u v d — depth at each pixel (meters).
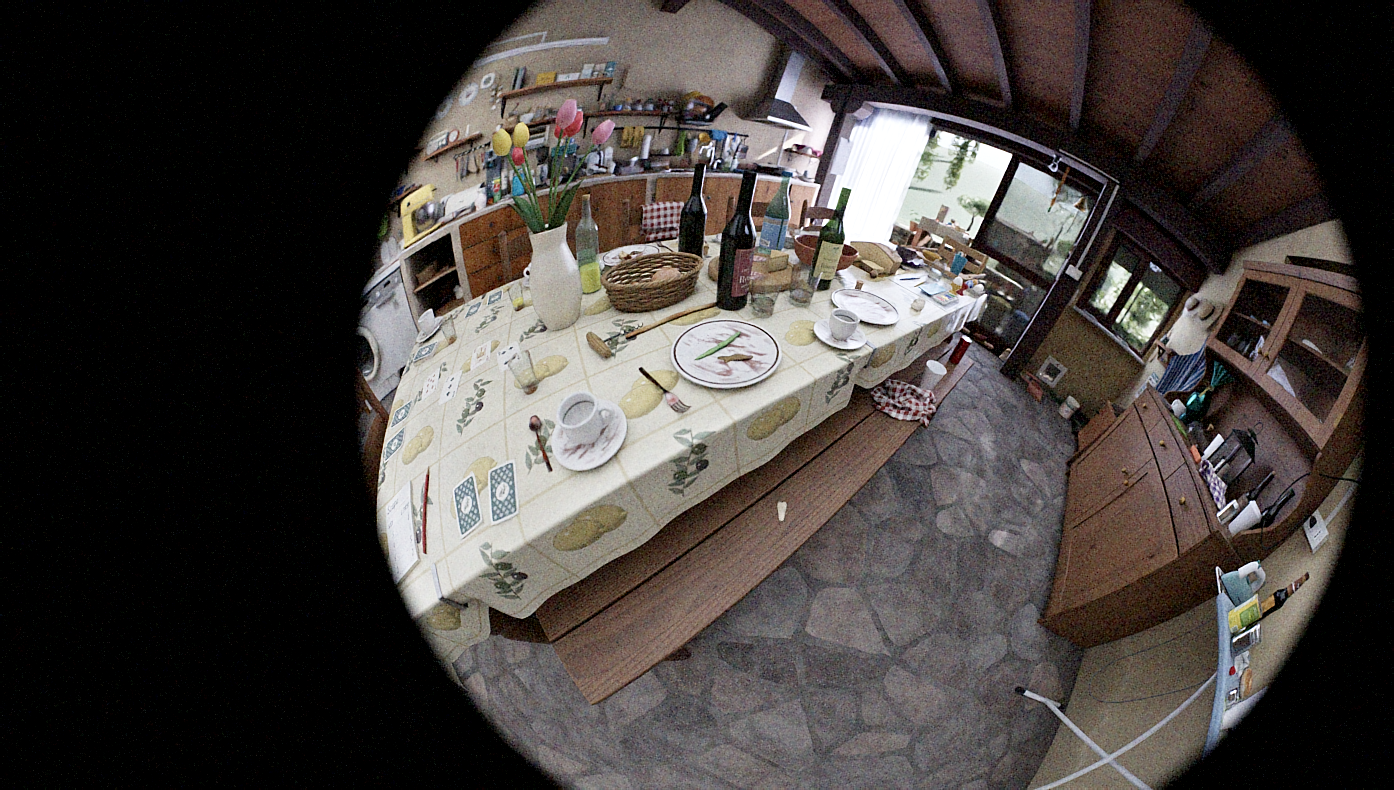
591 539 0.229
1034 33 0.594
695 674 0.470
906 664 0.683
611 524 0.253
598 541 0.240
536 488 0.183
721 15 0.840
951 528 1.184
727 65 1.384
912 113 2.181
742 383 0.415
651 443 0.305
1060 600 0.833
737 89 1.681
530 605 0.129
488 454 0.156
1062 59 0.690
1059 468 1.756
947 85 1.549
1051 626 0.817
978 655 0.732
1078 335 2.340
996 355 2.838
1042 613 0.901
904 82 1.800
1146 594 0.505
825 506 0.646
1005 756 0.339
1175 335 1.544
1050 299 2.039
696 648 0.540
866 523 1.100
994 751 0.369
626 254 0.589
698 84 1.375
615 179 1.173
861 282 0.849
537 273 0.266
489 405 0.192
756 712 0.437
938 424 1.712
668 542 0.450
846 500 0.676
